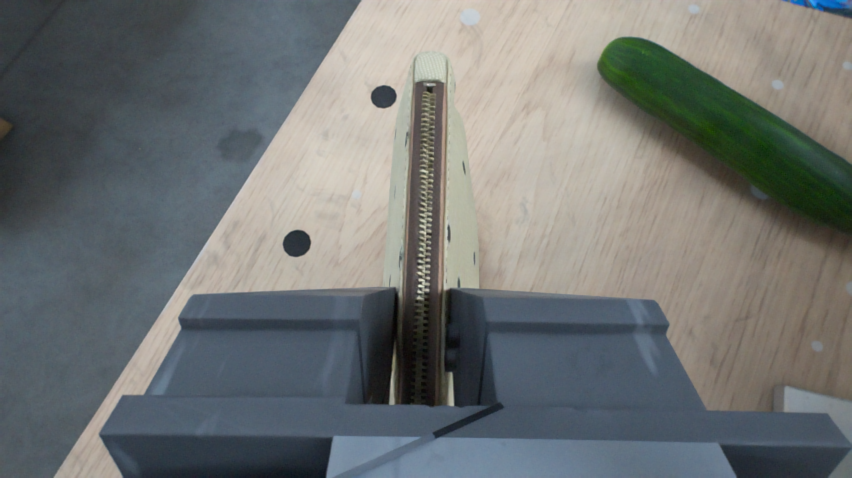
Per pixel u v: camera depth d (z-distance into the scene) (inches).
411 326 5.74
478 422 2.14
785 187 11.78
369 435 2.09
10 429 45.43
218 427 2.12
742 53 13.99
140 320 47.72
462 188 7.73
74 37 56.95
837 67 13.76
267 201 13.29
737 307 12.08
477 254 8.73
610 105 13.70
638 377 2.52
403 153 7.04
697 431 2.12
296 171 13.50
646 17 14.43
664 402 2.40
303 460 2.19
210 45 56.04
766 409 11.44
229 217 13.20
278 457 2.18
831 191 11.41
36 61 56.23
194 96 54.30
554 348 2.68
